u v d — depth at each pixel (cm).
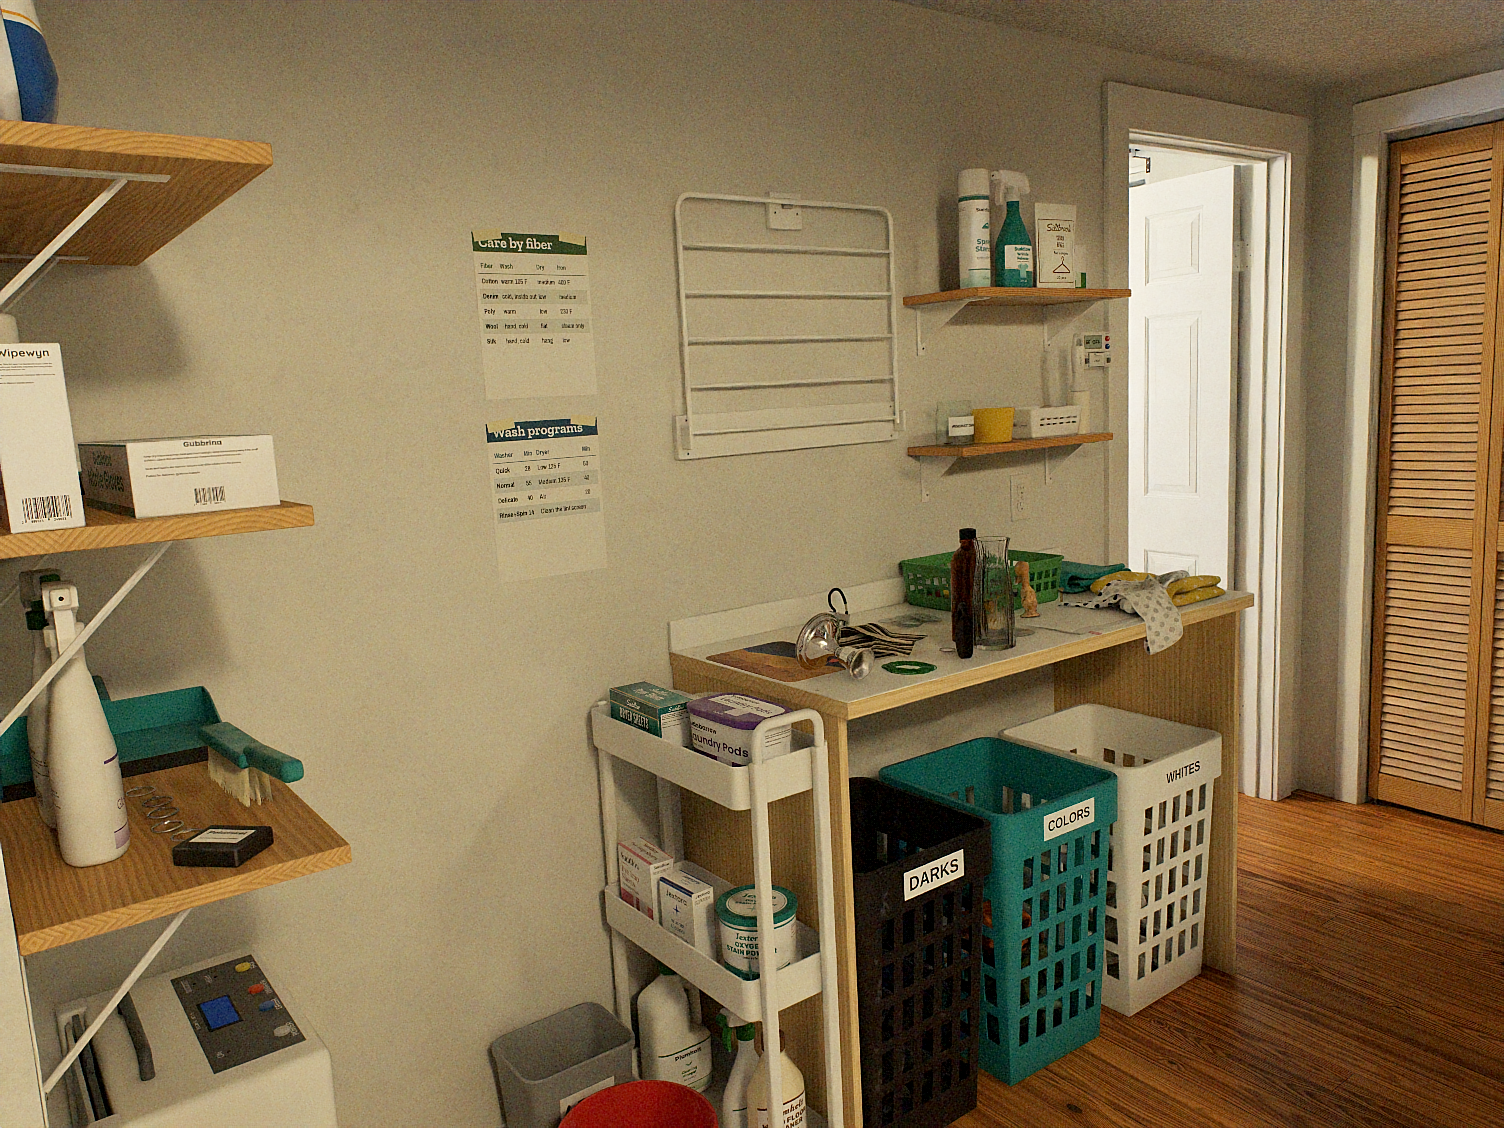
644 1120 192.2
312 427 176.3
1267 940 275.8
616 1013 220.4
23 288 144.5
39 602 116.2
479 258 189.7
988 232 234.0
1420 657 340.4
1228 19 263.9
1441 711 337.0
